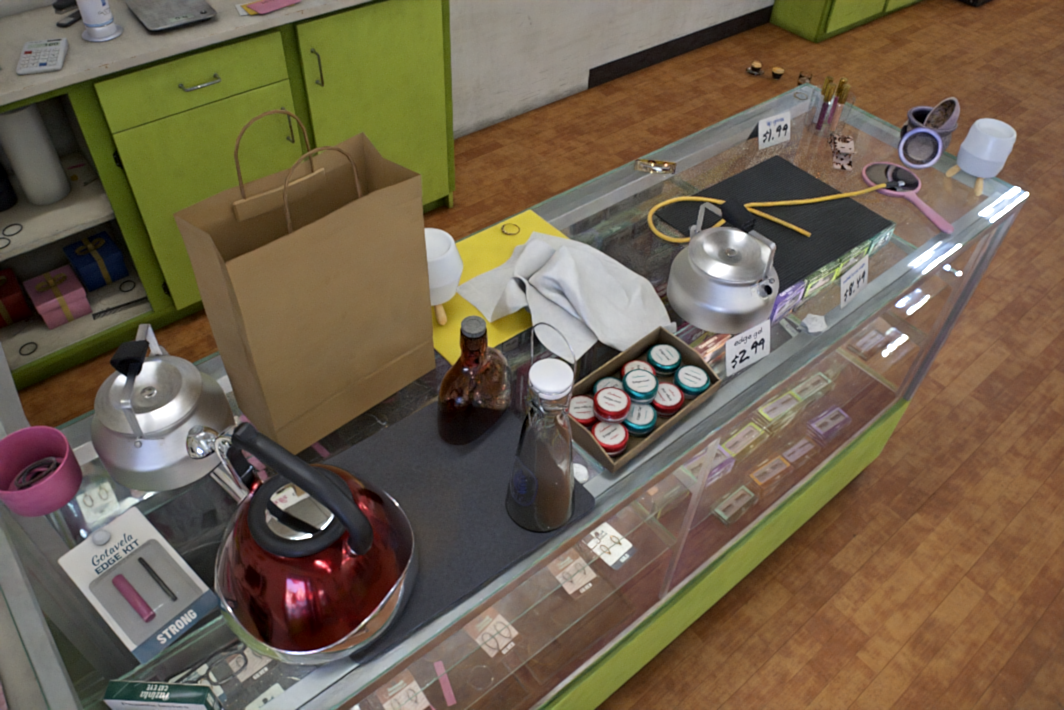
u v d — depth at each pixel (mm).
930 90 3887
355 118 2441
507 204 3041
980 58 4190
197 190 2230
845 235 1404
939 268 1395
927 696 1780
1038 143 3577
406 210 927
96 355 2402
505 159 3260
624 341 1187
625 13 3580
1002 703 1772
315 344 941
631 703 1748
